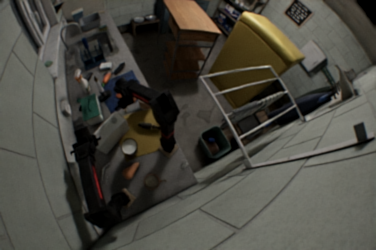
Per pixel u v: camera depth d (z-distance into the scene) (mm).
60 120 625
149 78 2001
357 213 54
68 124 729
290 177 256
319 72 1433
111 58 964
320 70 1392
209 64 2293
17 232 141
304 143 382
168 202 725
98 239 535
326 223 88
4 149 187
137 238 377
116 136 772
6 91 195
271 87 2533
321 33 921
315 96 765
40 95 446
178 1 1276
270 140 895
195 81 2139
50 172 406
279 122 1283
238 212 263
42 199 301
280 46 951
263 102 631
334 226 75
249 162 526
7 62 167
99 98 840
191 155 1871
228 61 1658
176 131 1900
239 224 218
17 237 133
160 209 647
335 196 107
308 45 1254
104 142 689
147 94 489
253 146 1120
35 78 399
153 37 2231
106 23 1058
